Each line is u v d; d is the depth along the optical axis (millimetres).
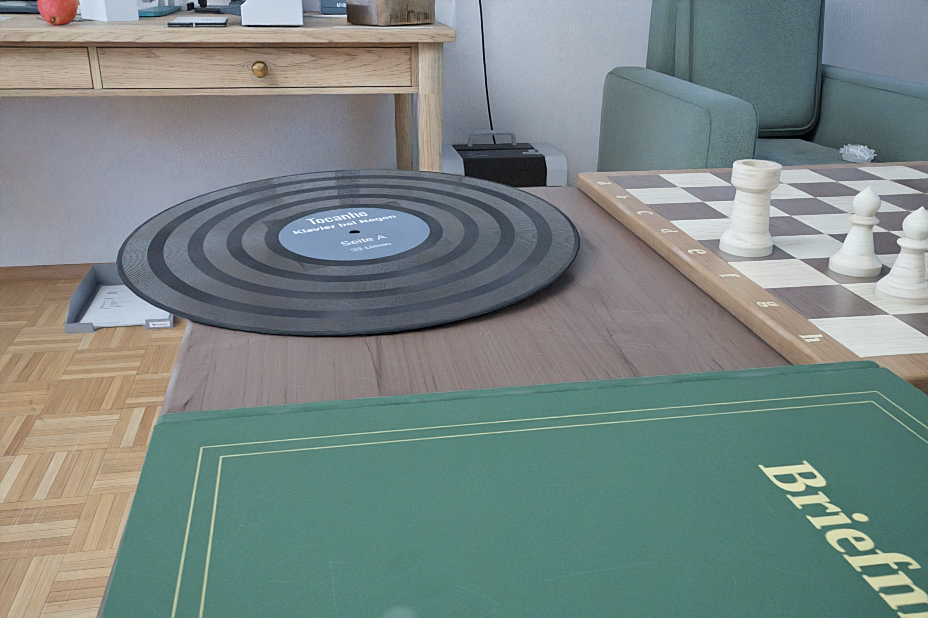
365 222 603
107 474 1601
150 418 1794
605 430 312
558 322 474
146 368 2009
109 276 2497
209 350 436
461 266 531
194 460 291
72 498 1531
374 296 492
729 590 234
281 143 2528
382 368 419
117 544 1413
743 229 537
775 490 278
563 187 753
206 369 416
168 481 279
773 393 340
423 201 644
